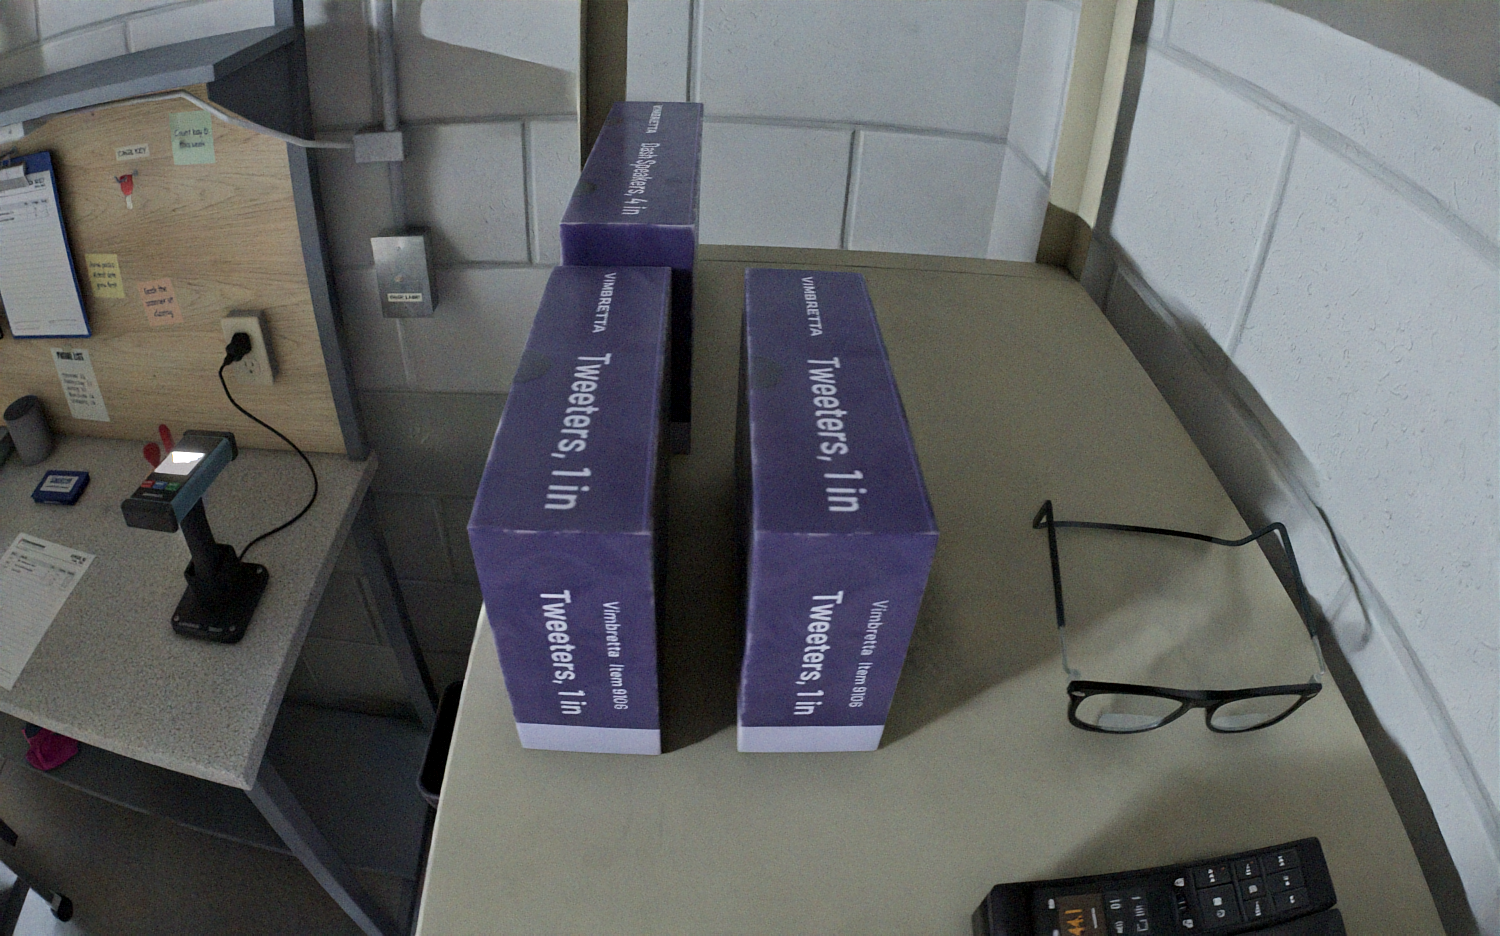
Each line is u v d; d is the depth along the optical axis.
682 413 0.489
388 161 0.960
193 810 1.274
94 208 0.933
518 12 0.901
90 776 1.252
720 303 0.664
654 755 0.334
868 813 0.316
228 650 0.865
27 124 0.677
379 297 1.101
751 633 0.293
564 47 0.930
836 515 0.274
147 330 1.055
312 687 1.606
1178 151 0.607
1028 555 0.448
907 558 0.275
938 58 0.956
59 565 0.912
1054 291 0.729
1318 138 0.425
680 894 0.280
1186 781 0.322
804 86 0.973
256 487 1.117
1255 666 0.378
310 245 0.991
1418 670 0.323
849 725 0.329
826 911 0.277
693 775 0.327
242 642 0.880
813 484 0.287
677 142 0.542
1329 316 0.428
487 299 1.114
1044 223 0.759
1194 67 0.568
